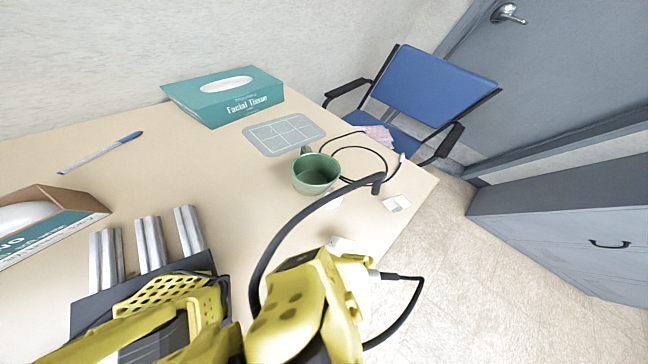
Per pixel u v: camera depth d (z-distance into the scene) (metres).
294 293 0.066
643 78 0.682
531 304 0.940
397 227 0.325
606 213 0.661
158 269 0.210
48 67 0.265
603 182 0.736
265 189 0.320
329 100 0.650
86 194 0.256
